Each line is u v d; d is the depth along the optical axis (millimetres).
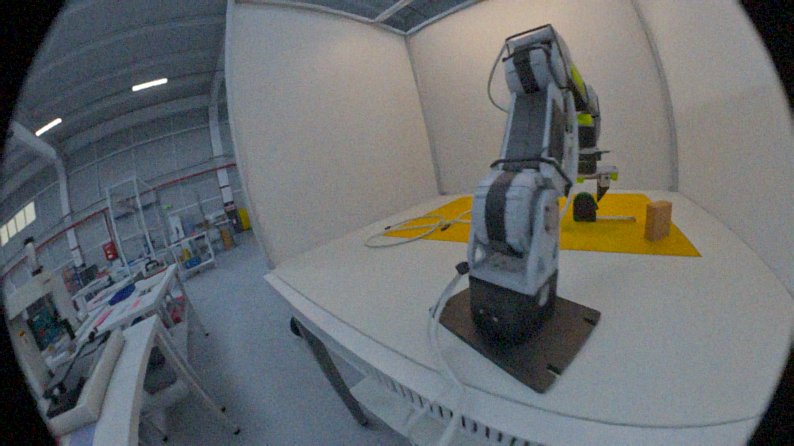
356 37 788
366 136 877
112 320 457
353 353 251
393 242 624
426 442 546
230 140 9111
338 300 375
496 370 181
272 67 565
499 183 194
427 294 343
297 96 650
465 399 162
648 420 61
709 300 99
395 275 429
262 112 572
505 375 172
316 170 732
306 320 362
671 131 400
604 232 373
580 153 367
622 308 184
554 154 191
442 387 181
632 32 347
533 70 200
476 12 732
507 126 237
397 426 628
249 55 498
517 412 133
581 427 95
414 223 773
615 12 348
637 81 437
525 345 189
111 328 419
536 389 142
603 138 632
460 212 791
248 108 537
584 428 93
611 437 72
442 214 815
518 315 184
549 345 177
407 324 283
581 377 136
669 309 138
